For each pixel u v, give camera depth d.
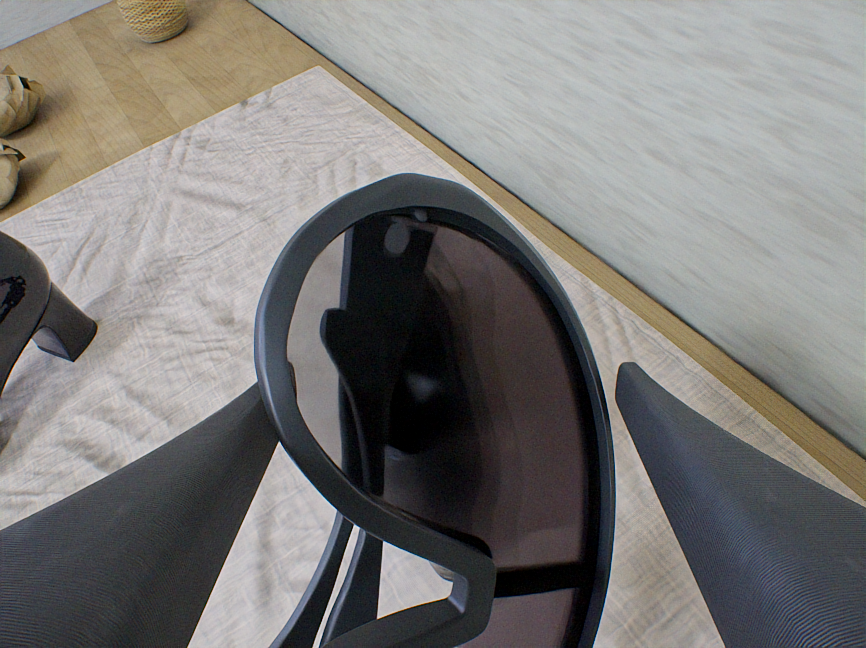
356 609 0.133
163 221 0.526
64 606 0.056
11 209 0.589
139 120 0.656
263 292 0.101
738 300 0.338
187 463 0.081
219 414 0.096
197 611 0.074
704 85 0.280
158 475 0.078
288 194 0.518
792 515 0.067
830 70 0.226
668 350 0.354
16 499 0.370
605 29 0.314
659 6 0.277
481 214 0.116
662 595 0.274
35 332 0.399
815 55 0.228
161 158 0.593
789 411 0.318
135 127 0.647
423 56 0.504
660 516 0.296
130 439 0.383
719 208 0.313
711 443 0.083
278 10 0.774
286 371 0.095
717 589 0.071
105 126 0.662
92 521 0.068
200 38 0.766
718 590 0.071
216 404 0.389
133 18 0.748
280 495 0.341
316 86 0.628
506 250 0.120
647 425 0.098
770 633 0.059
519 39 0.381
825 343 0.299
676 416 0.092
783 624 0.057
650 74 0.305
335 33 0.647
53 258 0.522
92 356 0.437
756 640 0.062
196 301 0.453
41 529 0.067
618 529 0.296
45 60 0.821
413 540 0.098
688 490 0.081
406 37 0.512
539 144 0.427
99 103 0.702
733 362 0.343
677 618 0.267
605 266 0.405
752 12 0.240
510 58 0.400
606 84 0.336
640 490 0.306
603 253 0.431
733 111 0.274
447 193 0.115
